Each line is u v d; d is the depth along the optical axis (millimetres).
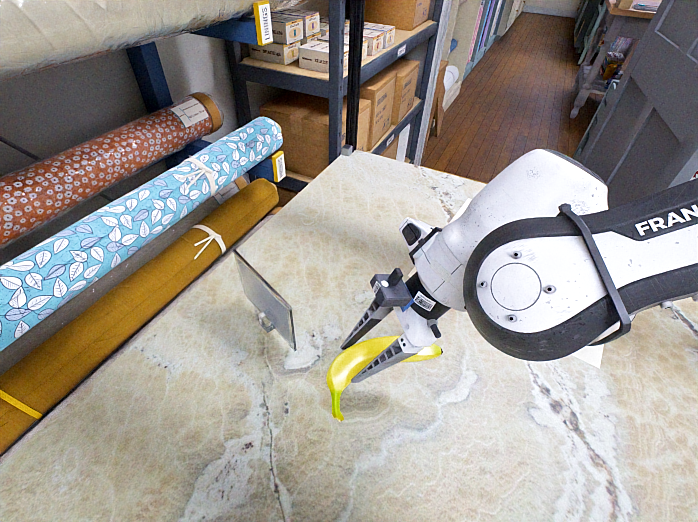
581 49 5099
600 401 584
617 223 206
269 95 1515
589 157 1902
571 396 588
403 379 600
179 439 519
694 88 1114
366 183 1043
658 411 574
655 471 509
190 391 572
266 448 515
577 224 216
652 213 197
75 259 564
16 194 661
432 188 1036
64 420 532
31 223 692
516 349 242
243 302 707
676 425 559
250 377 593
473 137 2984
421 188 1034
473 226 348
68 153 751
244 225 1023
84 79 859
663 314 723
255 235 856
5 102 739
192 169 748
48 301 538
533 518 464
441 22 1918
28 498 459
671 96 1235
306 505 466
